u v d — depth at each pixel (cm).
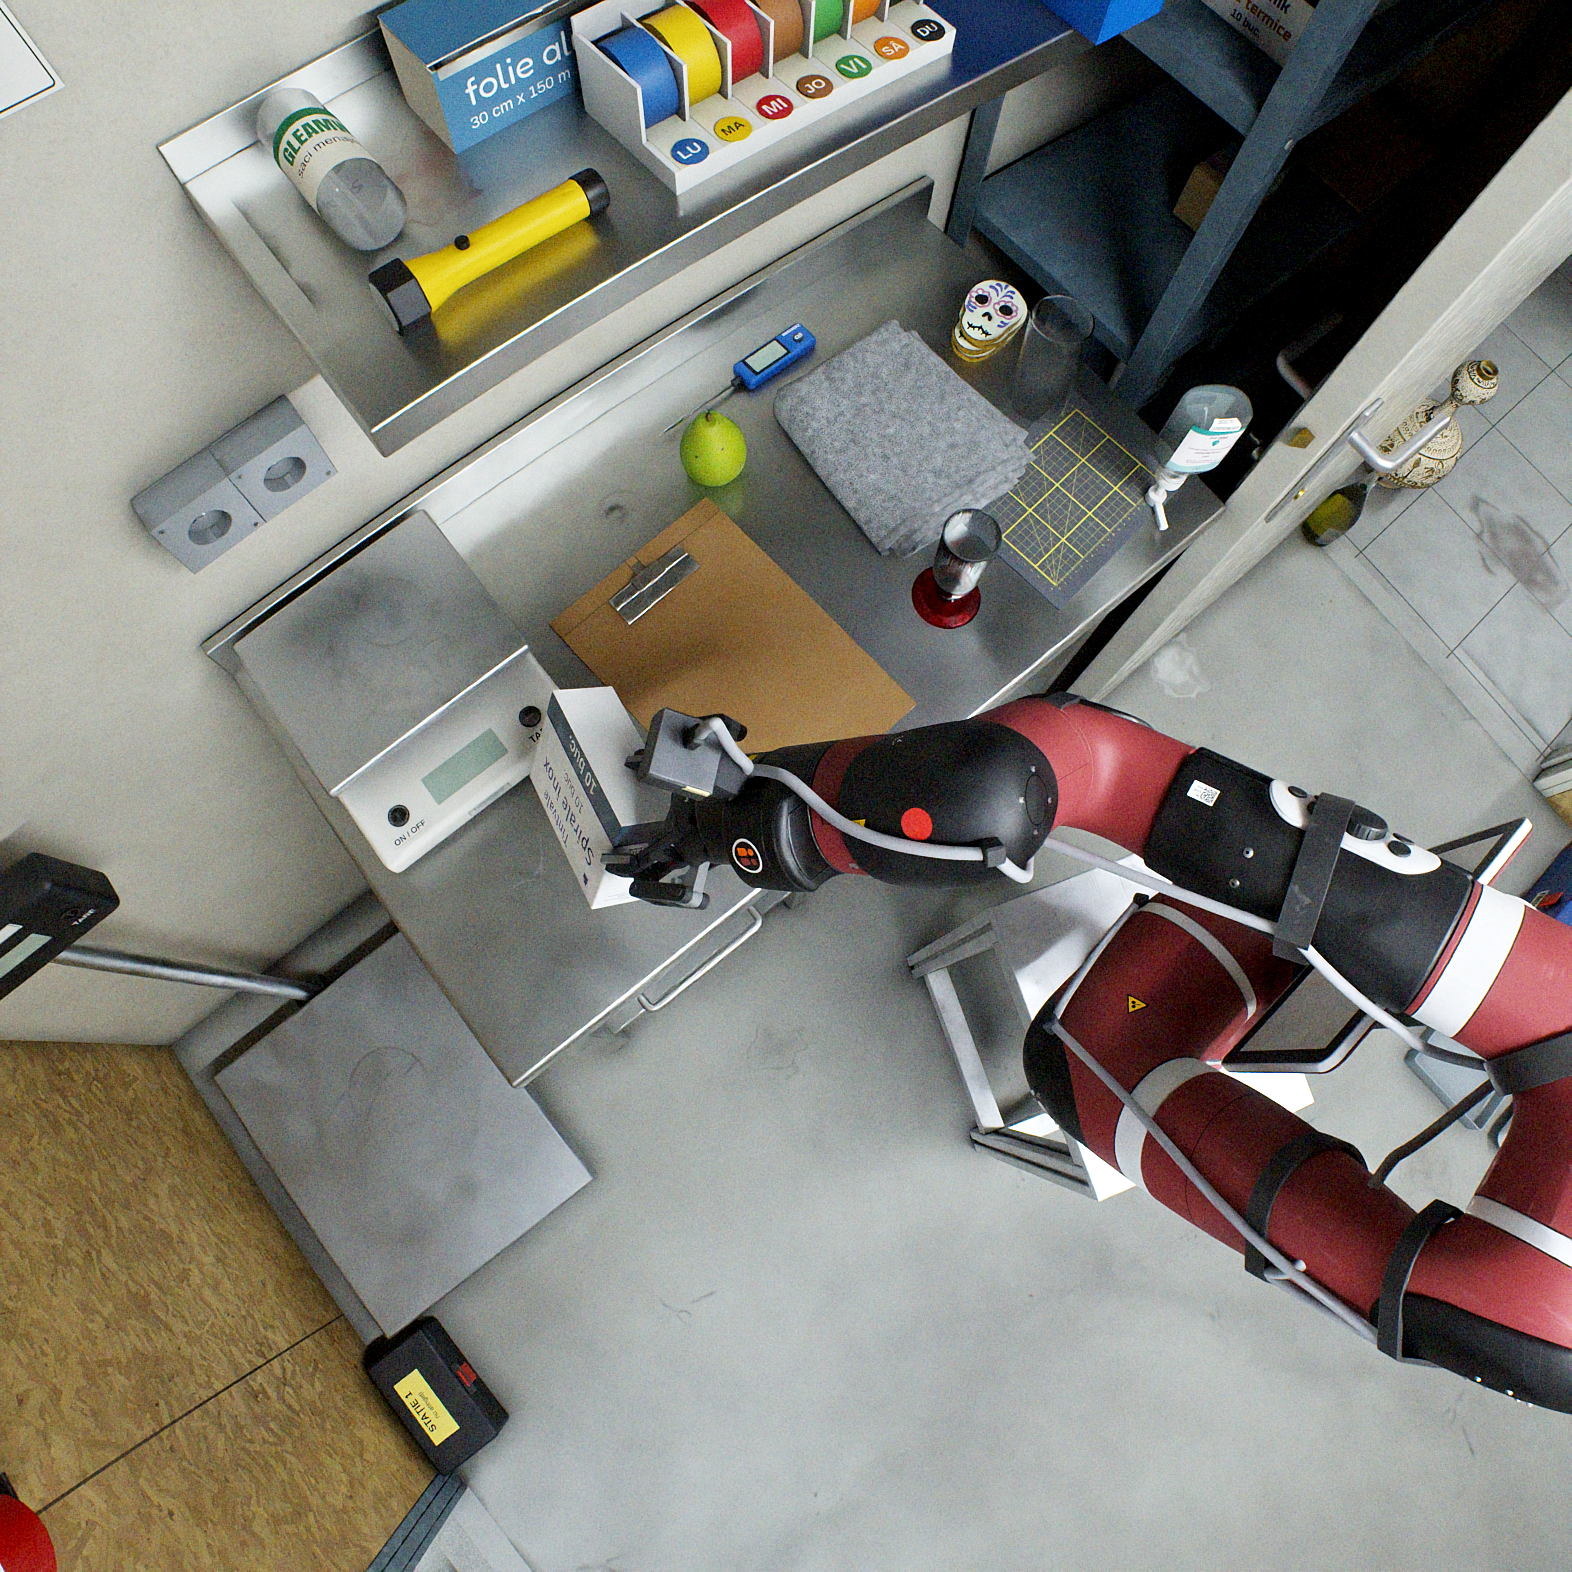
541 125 61.9
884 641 106.8
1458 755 198.4
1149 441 115.0
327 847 157.2
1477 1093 54.9
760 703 104.2
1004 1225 171.5
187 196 61.2
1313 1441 162.3
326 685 94.4
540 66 59.6
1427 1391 164.9
